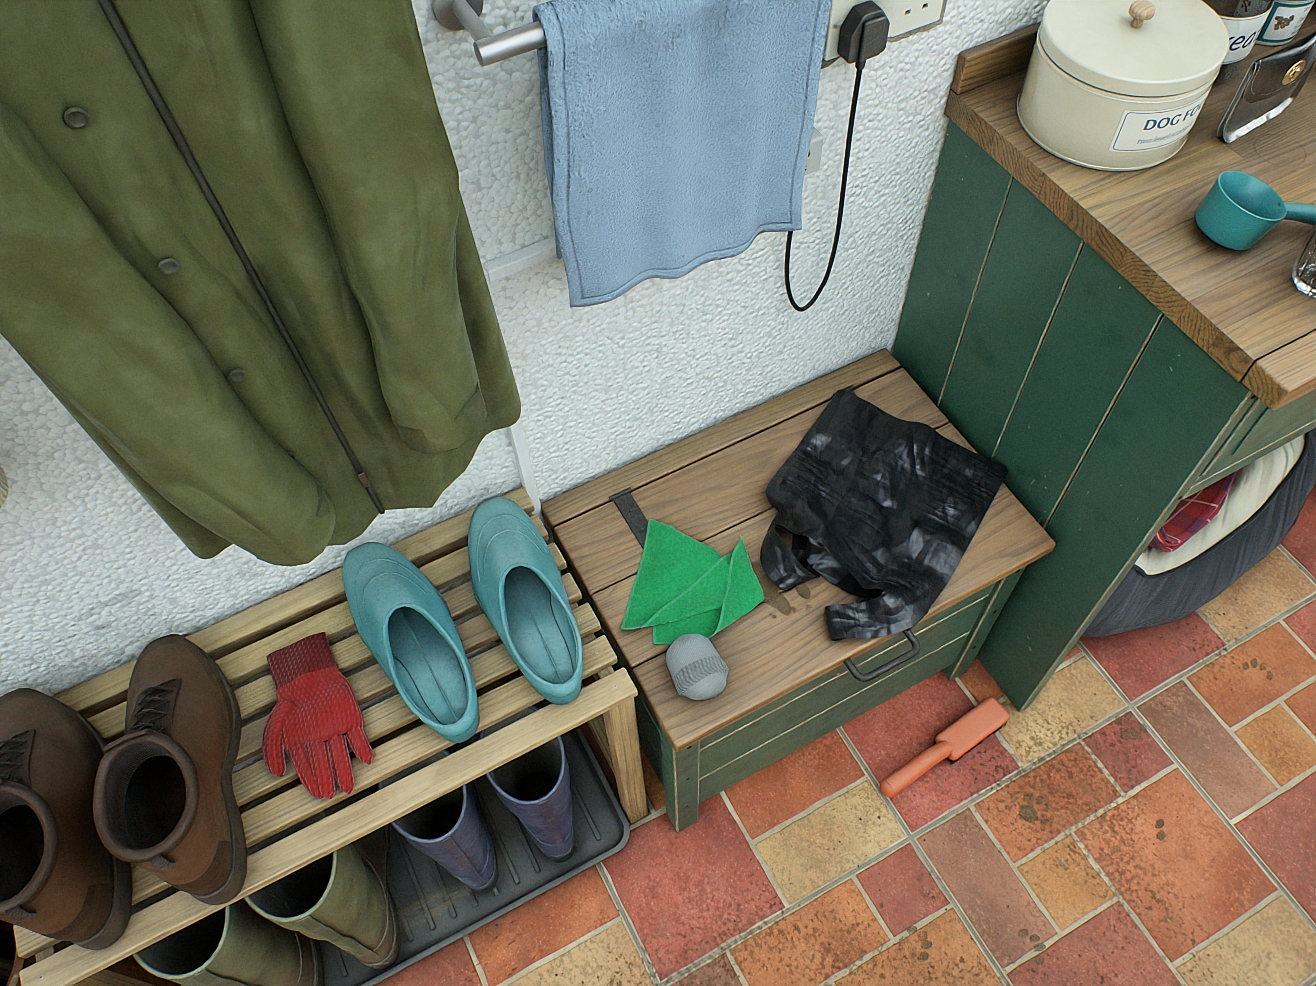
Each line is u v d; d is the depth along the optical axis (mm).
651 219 1000
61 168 622
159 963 1197
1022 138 1161
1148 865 1589
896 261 1436
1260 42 1241
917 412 1503
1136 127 1077
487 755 1177
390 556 1249
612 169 921
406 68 661
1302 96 1190
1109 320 1145
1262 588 1843
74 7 578
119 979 1188
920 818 1638
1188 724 1710
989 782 1666
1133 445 1195
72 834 1009
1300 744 1686
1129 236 1072
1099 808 1639
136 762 1029
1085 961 1518
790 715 1474
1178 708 1725
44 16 571
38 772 1047
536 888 1587
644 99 890
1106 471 1259
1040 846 1610
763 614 1332
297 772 1152
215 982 1182
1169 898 1562
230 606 1292
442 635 1207
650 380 1365
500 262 1063
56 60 586
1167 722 1713
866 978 1513
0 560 1051
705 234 1050
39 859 1081
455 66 883
